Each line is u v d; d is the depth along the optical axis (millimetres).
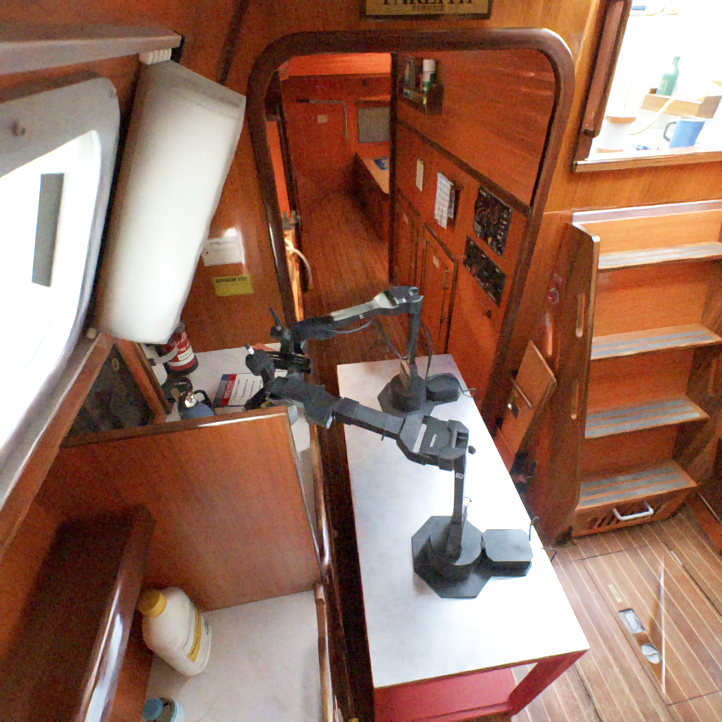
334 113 5066
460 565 919
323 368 2740
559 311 1483
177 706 660
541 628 888
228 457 527
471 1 948
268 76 973
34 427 313
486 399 1907
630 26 1798
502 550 969
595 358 1413
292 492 603
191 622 682
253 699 701
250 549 686
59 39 150
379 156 5435
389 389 1409
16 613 457
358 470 1217
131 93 300
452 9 951
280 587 800
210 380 1321
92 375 535
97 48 182
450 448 727
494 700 1253
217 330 1398
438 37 987
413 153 2533
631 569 1691
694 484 1671
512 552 965
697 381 1611
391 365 1596
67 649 451
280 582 786
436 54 1959
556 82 1120
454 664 840
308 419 792
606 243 1391
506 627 890
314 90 4876
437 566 964
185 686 717
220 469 539
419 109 2053
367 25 954
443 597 936
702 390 1595
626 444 1710
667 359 1600
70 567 521
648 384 1625
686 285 1502
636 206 1400
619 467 1742
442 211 2020
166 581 701
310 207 5133
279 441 526
